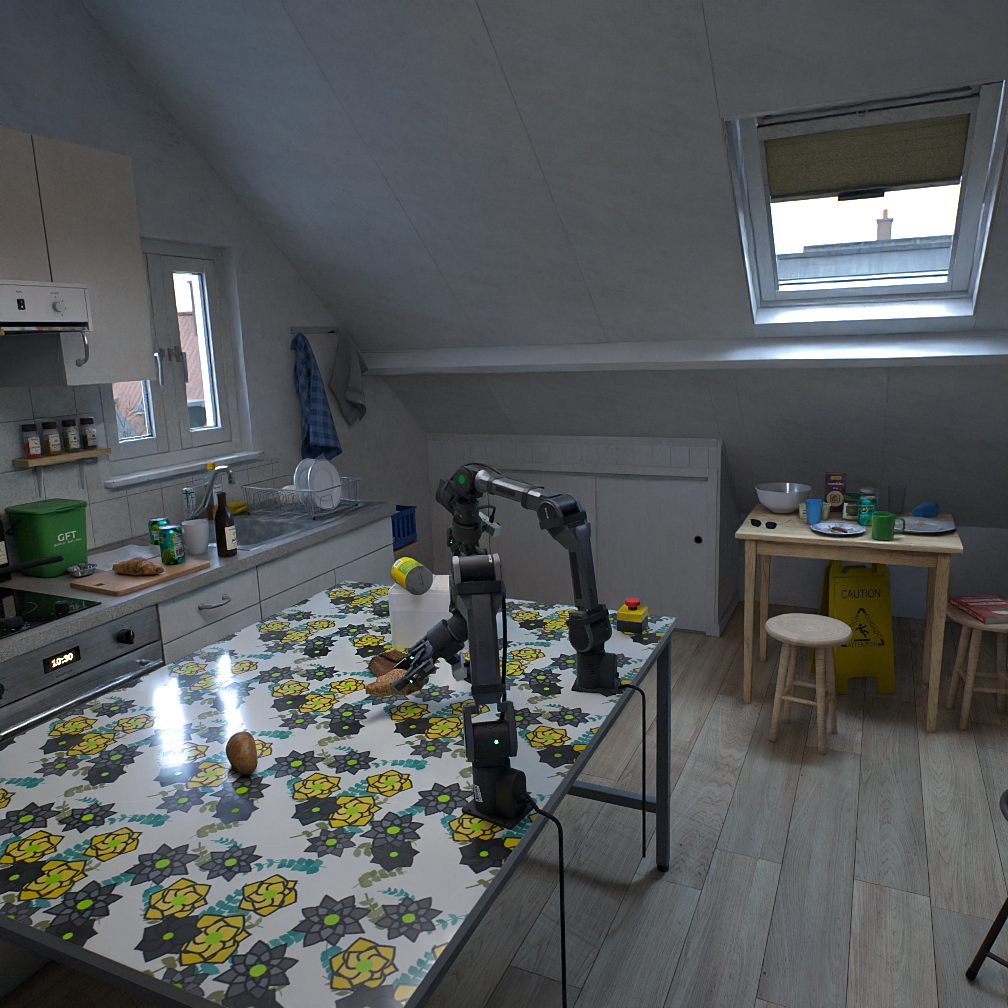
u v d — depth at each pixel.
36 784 1.475
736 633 4.179
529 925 2.151
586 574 1.749
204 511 3.139
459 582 1.372
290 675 1.925
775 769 2.872
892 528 3.012
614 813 2.642
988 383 3.119
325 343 3.775
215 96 2.780
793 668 3.129
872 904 2.183
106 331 2.337
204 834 1.304
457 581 1.372
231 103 2.791
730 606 4.403
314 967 1.017
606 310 3.287
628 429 4.071
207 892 1.165
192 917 1.114
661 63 2.272
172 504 2.994
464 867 1.199
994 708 3.267
